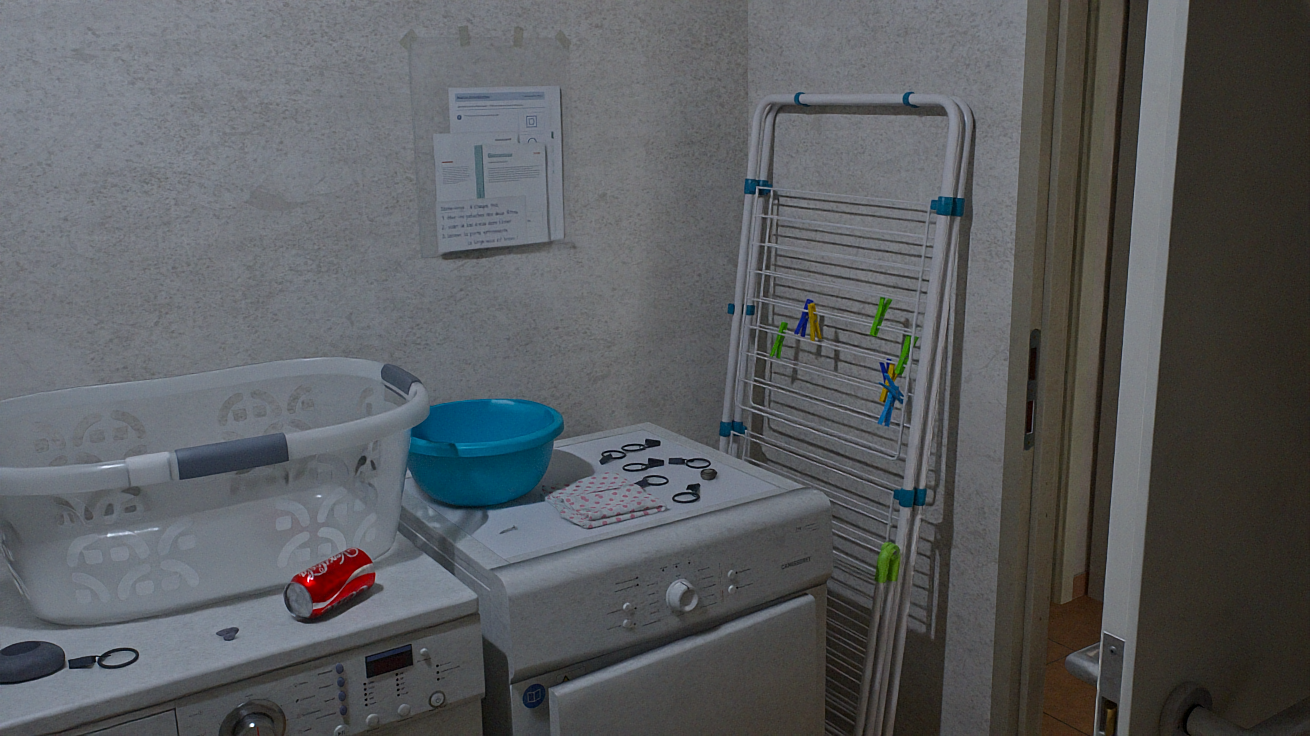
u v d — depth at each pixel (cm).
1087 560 355.6
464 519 189.2
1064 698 297.7
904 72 215.5
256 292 203.7
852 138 229.3
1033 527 209.1
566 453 221.8
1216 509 88.4
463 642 160.9
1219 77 78.8
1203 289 82.3
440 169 216.7
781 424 260.8
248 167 199.1
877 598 211.0
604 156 237.0
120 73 185.7
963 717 226.9
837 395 243.9
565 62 228.4
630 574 175.6
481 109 219.6
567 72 229.0
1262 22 80.1
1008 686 215.5
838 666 256.4
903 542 212.6
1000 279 204.0
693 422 262.1
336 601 154.4
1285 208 85.8
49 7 178.7
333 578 154.2
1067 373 335.9
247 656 144.5
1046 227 197.3
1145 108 80.8
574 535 181.7
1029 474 207.0
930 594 229.5
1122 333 332.3
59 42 180.3
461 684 162.0
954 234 205.3
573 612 170.8
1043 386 202.8
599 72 232.9
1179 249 80.0
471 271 225.5
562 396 241.9
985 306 207.6
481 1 216.6
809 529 194.4
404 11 209.0
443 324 224.3
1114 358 335.7
